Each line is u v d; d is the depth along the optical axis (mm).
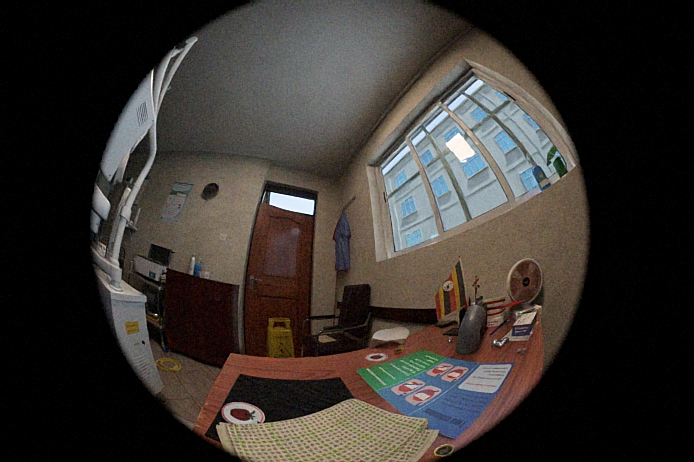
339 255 1822
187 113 906
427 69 755
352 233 1871
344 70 966
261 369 235
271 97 1197
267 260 1706
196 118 1066
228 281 1367
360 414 102
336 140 1918
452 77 583
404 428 56
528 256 289
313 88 1169
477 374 116
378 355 365
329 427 75
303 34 499
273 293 1616
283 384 192
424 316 749
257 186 1901
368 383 212
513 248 372
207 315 890
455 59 407
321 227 2221
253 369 223
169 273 803
